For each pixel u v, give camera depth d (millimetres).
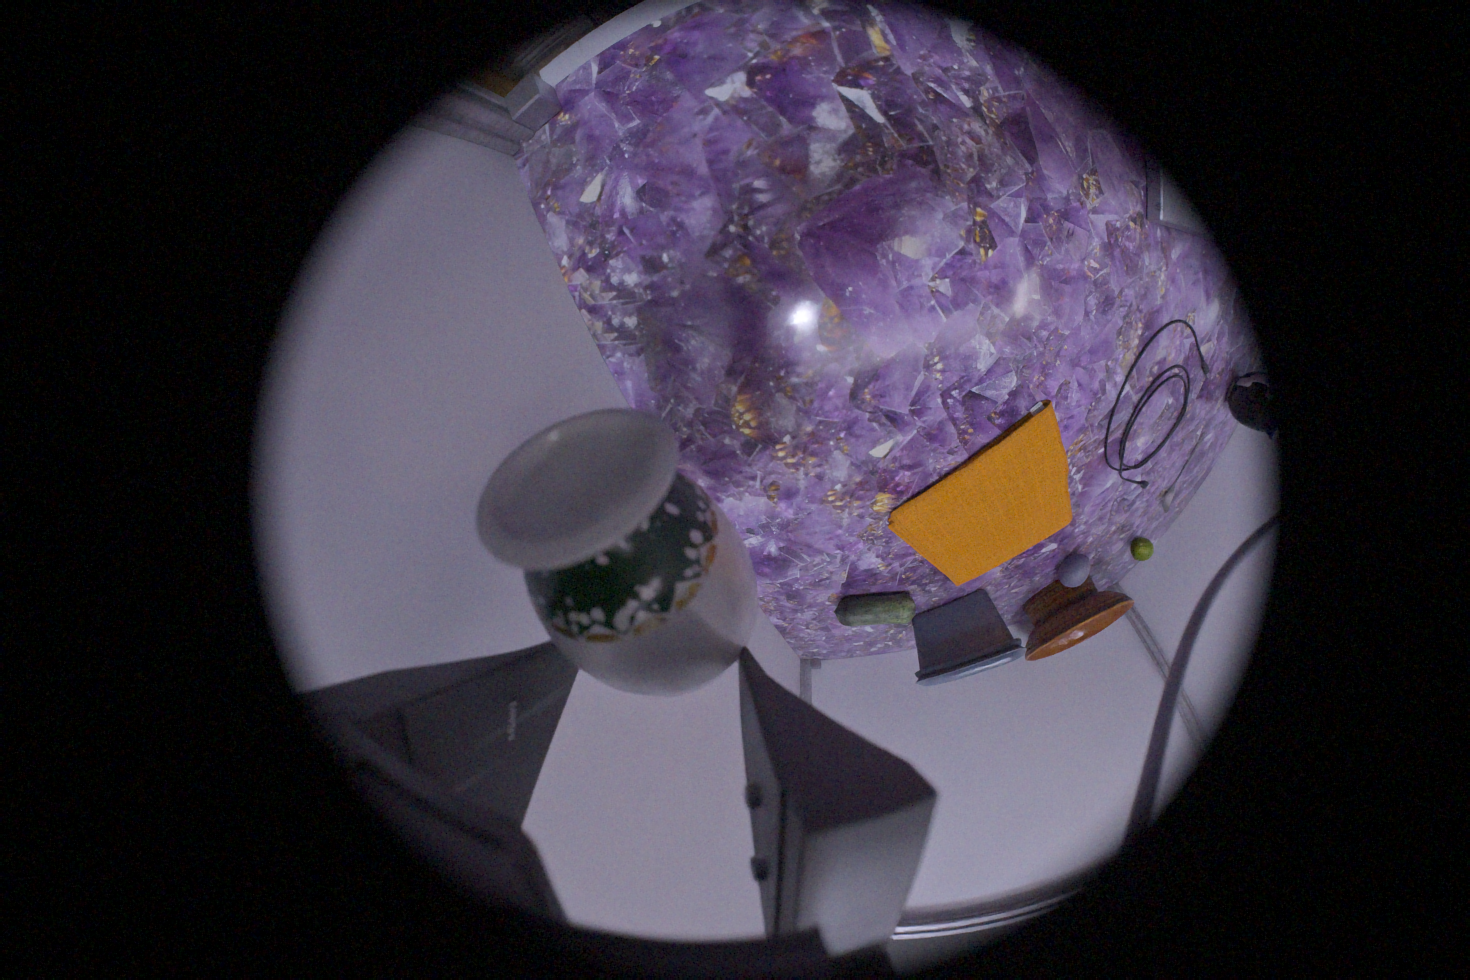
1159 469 193
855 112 75
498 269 97
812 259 147
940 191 101
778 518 313
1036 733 326
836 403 218
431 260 57
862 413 221
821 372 202
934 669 362
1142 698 213
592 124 75
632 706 151
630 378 213
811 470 265
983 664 373
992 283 134
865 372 198
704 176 111
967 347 171
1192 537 204
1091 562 357
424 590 61
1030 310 138
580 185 106
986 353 170
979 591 404
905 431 227
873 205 117
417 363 63
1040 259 110
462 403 88
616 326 183
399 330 52
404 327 54
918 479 261
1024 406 192
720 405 227
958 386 193
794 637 574
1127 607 280
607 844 74
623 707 143
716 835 156
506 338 111
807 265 150
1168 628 234
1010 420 204
